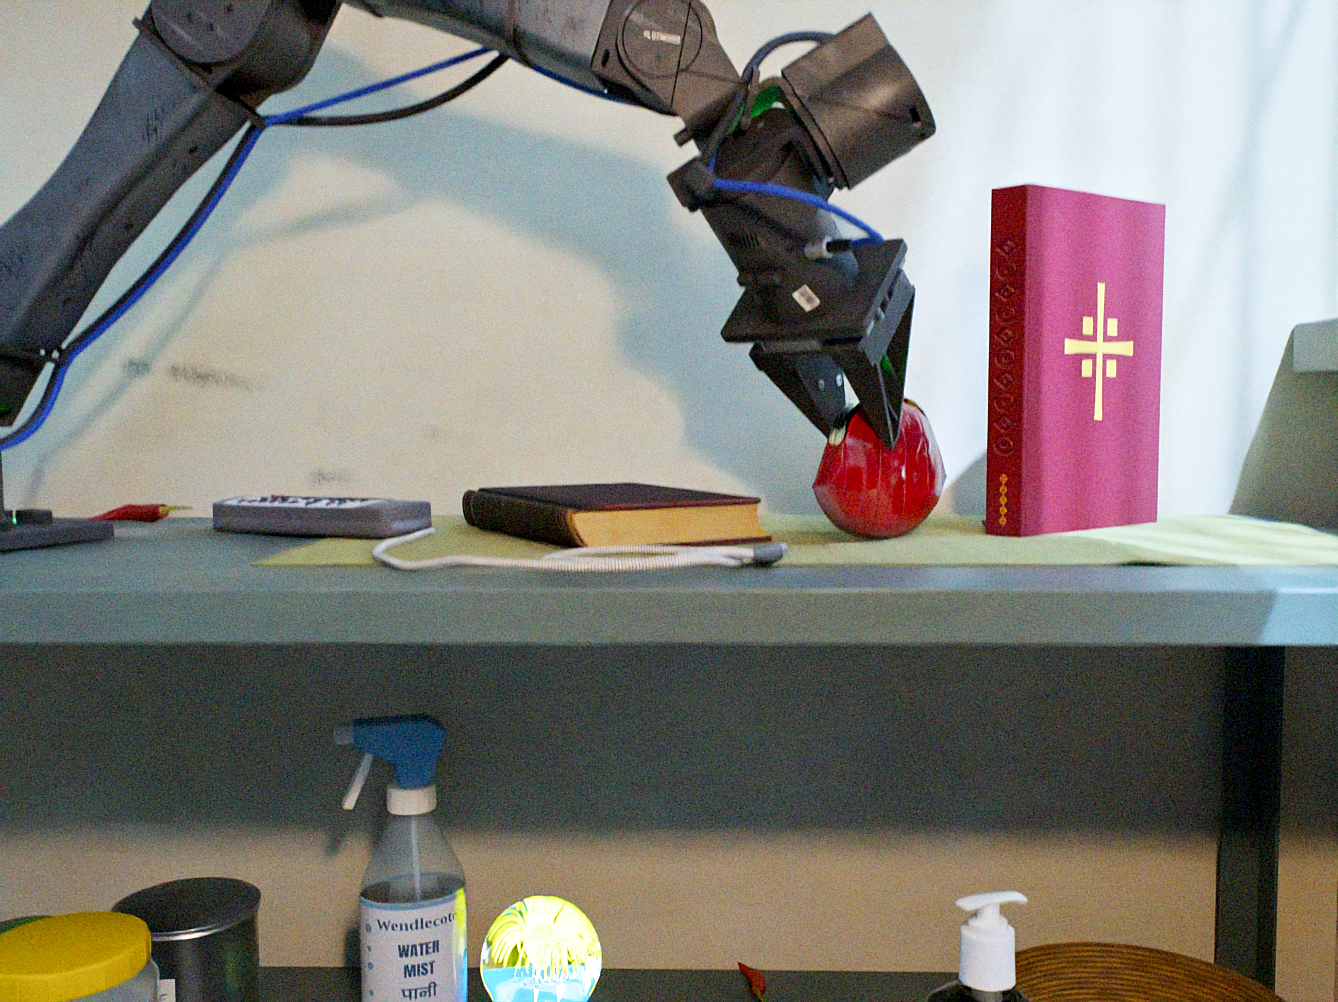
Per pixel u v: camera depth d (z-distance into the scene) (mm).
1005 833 1048
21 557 760
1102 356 867
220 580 657
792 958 1062
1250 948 1026
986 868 1051
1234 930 1025
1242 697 1010
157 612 629
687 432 1030
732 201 685
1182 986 870
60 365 795
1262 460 1018
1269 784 999
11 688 1064
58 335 778
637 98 738
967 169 1007
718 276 1020
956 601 617
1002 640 618
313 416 1039
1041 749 1042
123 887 1075
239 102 769
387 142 1020
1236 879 1022
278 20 718
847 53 678
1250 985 835
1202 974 864
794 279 716
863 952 1060
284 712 1059
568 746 1054
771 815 1053
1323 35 991
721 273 1020
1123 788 1042
